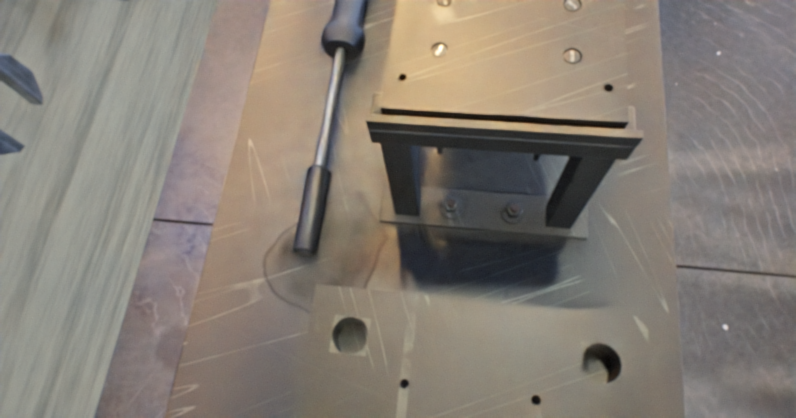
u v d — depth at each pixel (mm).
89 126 307
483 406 366
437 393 372
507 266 509
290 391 484
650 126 549
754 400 1187
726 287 1280
